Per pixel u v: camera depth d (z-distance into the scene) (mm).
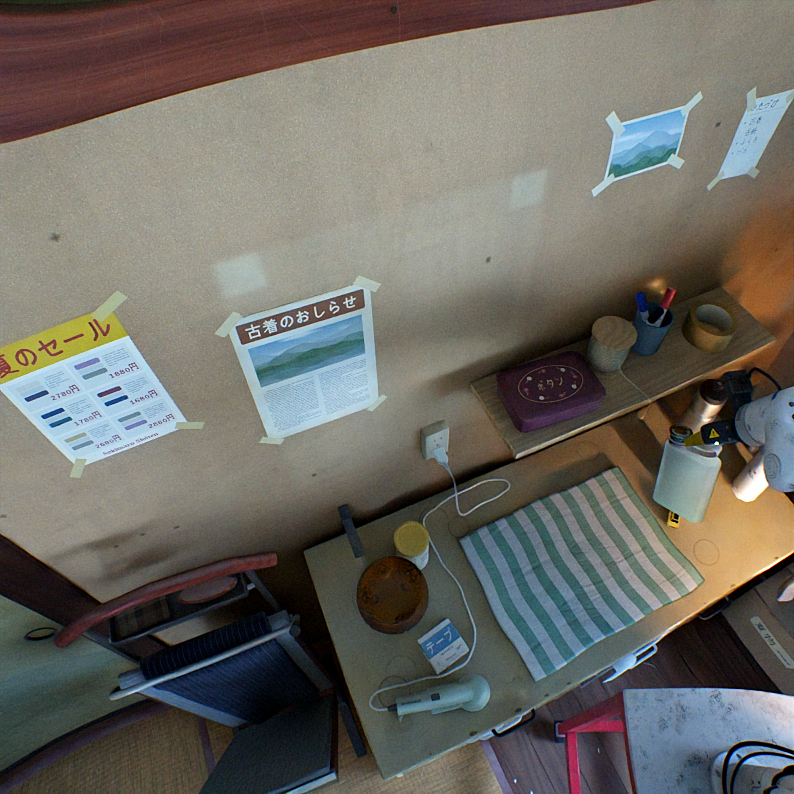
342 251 724
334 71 552
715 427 911
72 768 1661
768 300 1402
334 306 787
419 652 1119
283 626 1094
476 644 1124
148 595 896
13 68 421
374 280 784
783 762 985
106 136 506
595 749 1629
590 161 786
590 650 1103
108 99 464
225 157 572
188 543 1100
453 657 1090
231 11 453
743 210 1040
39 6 414
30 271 568
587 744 1640
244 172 593
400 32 527
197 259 647
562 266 938
